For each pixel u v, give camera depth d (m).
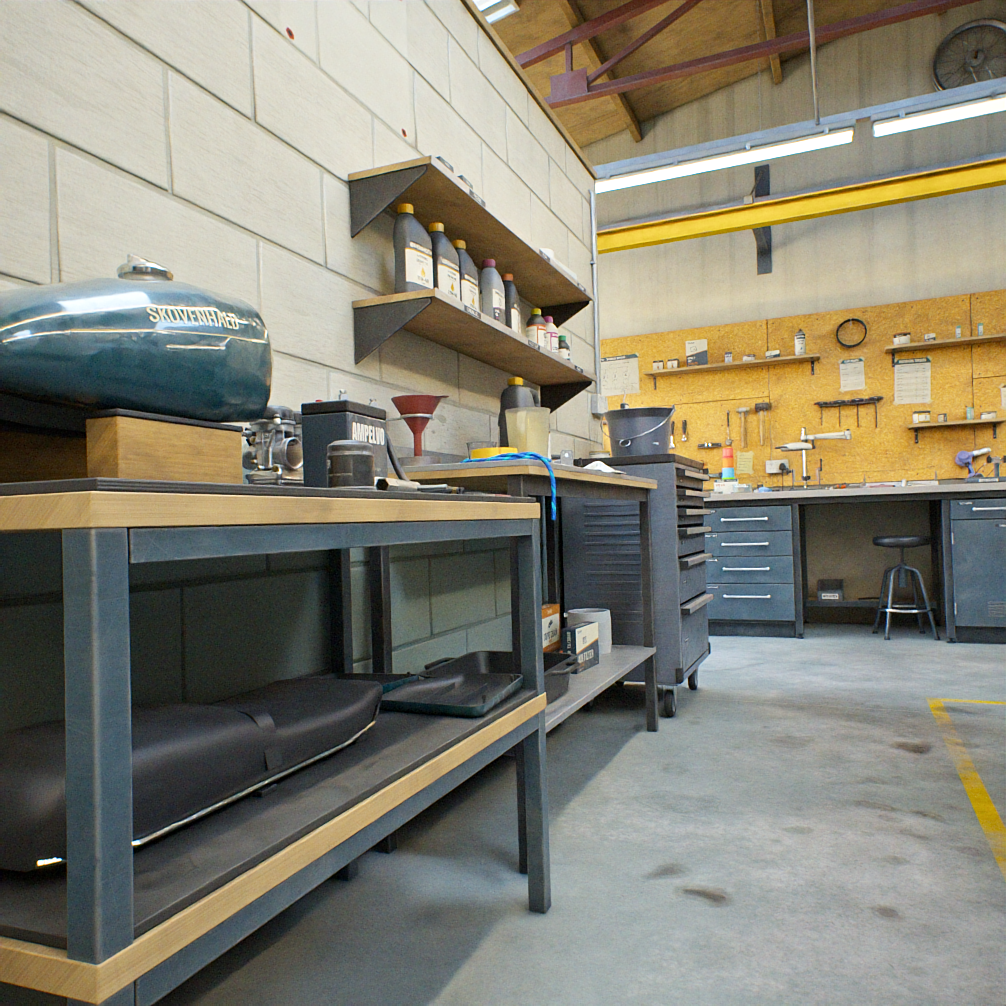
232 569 1.527
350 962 1.439
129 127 1.346
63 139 1.233
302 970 1.420
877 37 5.548
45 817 0.768
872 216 5.553
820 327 5.642
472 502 1.336
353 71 1.976
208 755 0.935
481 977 1.378
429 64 2.349
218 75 1.543
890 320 5.476
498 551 2.692
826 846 1.874
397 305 1.880
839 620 5.628
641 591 3.081
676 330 6.023
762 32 5.384
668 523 3.044
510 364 2.659
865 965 1.388
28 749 0.826
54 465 1.071
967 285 5.338
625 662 2.615
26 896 0.765
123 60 1.342
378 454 1.371
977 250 5.318
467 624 2.455
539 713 1.595
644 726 2.977
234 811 0.966
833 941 1.465
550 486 1.963
